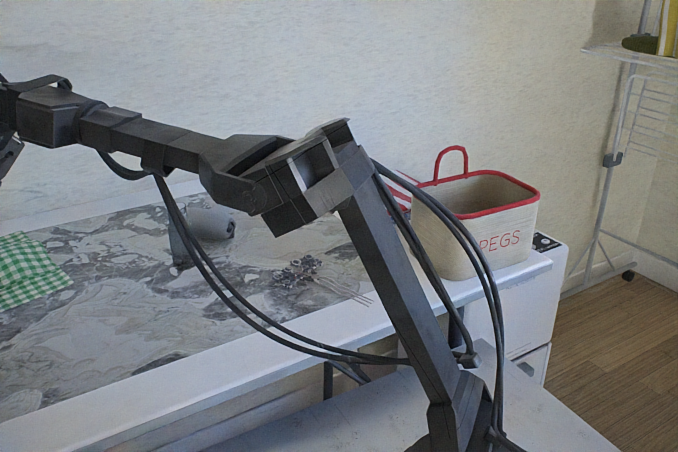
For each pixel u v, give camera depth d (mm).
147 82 1080
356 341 733
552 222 1934
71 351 707
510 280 857
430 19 1358
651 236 2219
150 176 1153
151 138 515
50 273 860
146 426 613
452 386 515
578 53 1675
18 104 525
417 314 494
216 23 1104
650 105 1967
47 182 1057
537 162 1770
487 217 807
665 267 2187
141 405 628
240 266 881
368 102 1358
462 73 1474
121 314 774
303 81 1248
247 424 1543
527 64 1583
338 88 1300
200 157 487
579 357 1851
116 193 1131
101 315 772
